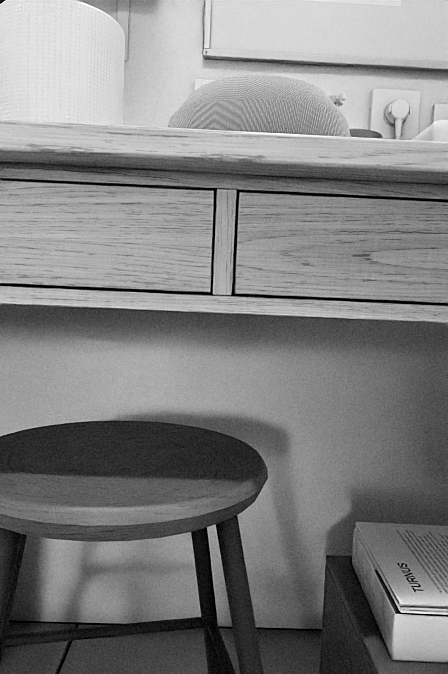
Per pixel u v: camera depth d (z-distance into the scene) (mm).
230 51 959
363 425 1029
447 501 1044
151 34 967
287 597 1051
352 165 402
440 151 402
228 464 573
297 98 484
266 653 979
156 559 1039
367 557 703
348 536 1045
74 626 1033
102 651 965
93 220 437
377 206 442
